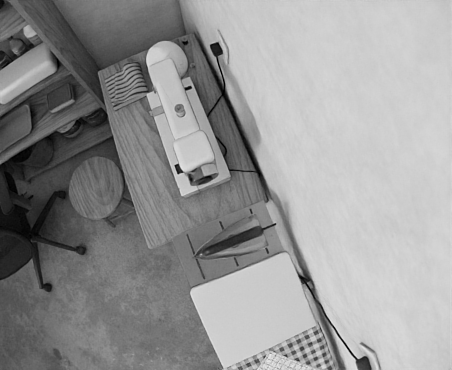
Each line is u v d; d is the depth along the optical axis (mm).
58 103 1394
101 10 1193
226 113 1127
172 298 1726
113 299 1721
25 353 1628
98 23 1267
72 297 1717
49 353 1638
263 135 835
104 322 1693
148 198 1072
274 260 907
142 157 1098
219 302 885
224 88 1099
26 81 999
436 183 227
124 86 1143
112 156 1878
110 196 1368
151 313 1709
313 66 377
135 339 1677
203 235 929
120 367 1639
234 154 1099
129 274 1750
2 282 1720
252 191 1076
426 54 178
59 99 1399
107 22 1292
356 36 255
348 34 266
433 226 250
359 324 580
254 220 880
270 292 890
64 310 1700
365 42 246
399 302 367
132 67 1123
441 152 207
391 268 368
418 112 218
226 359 852
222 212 1063
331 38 301
